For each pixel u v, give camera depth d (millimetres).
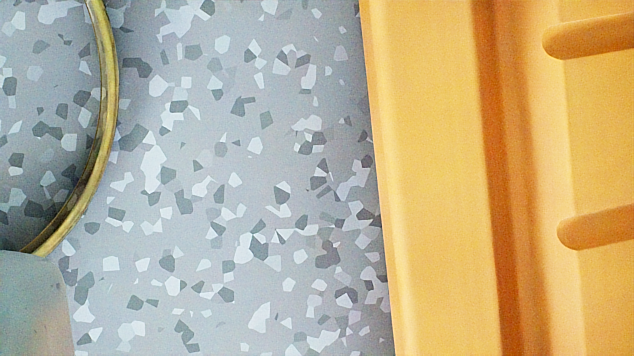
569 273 265
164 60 254
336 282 270
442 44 249
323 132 265
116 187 255
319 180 266
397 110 248
